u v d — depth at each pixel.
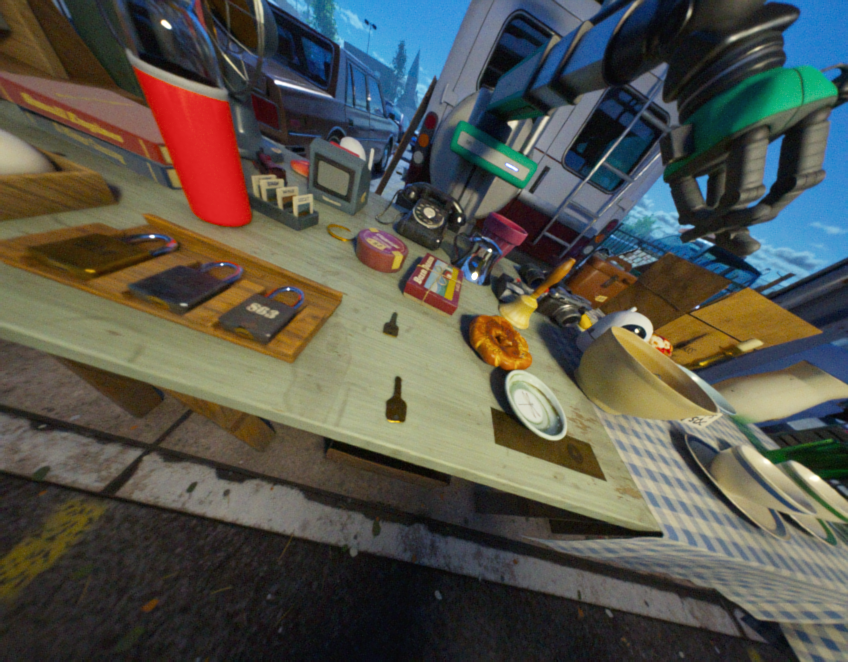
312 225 0.392
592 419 0.318
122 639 0.416
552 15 1.112
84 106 0.268
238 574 0.517
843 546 0.343
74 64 0.376
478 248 0.473
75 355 0.156
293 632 0.492
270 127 1.757
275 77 1.620
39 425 0.556
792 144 0.176
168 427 0.648
